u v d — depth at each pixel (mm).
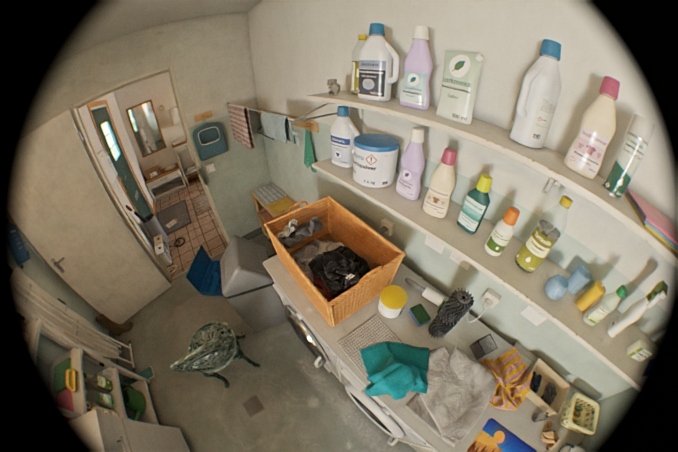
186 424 1047
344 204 1471
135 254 1570
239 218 2379
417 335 886
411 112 571
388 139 848
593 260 441
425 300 1020
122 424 529
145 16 640
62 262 942
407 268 1176
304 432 1148
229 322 1791
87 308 1216
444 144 747
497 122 554
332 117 1155
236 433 1082
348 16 719
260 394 1340
